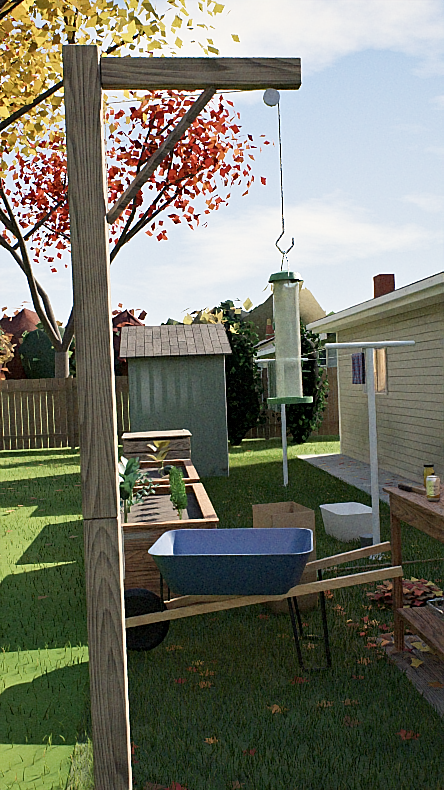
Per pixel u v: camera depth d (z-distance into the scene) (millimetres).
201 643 4197
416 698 3339
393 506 3922
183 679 3623
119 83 1808
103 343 1791
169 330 12092
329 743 2949
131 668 3870
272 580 3722
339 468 11856
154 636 4027
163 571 3789
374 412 5978
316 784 2700
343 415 13810
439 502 3484
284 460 10176
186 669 3767
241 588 3760
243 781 2739
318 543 6590
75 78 1773
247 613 4701
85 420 1790
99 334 1789
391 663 3736
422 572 5500
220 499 9110
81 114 1776
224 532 4304
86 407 1790
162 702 3443
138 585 4775
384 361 11134
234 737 3079
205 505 5389
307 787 2647
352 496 8878
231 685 3604
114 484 1800
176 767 2776
